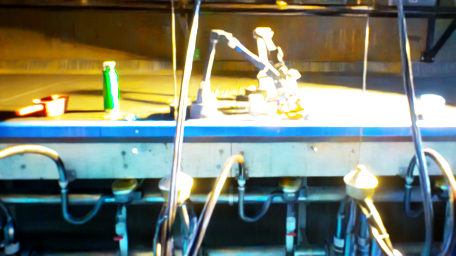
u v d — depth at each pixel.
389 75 3.225
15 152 1.185
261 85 2.101
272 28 3.190
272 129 1.489
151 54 3.160
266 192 1.676
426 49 3.284
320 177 1.827
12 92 2.251
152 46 3.150
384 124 1.522
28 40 3.079
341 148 1.545
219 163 1.522
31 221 1.770
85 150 1.479
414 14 3.110
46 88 2.399
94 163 1.489
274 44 3.213
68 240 1.796
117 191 1.494
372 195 1.701
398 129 1.523
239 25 3.169
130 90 2.380
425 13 3.254
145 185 1.777
